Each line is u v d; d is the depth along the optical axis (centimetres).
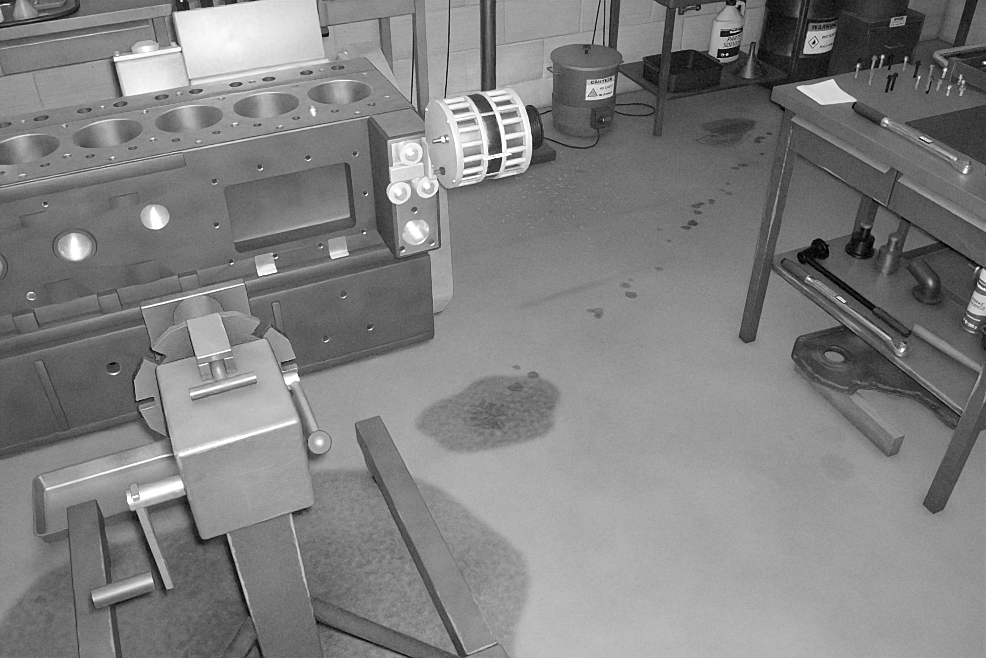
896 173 205.8
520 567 209.9
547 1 403.9
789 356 274.9
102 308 130.4
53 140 129.0
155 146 124.8
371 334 152.3
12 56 271.8
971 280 270.0
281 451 104.0
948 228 195.6
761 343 280.3
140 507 105.7
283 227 141.9
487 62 382.5
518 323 289.4
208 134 128.0
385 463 213.9
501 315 293.1
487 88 389.8
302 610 129.2
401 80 395.6
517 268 316.3
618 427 249.1
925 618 196.8
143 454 237.2
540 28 410.3
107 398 137.0
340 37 372.6
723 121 421.8
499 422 251.0
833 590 203.6
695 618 197.9
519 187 366.6
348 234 143.2
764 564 210.0
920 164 195.5
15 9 268.0
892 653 189.7
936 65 488.0
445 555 191.3
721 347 278.7
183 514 223.2
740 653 190.5
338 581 206.6
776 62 445.2
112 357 133.4
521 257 322.3
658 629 195.7
